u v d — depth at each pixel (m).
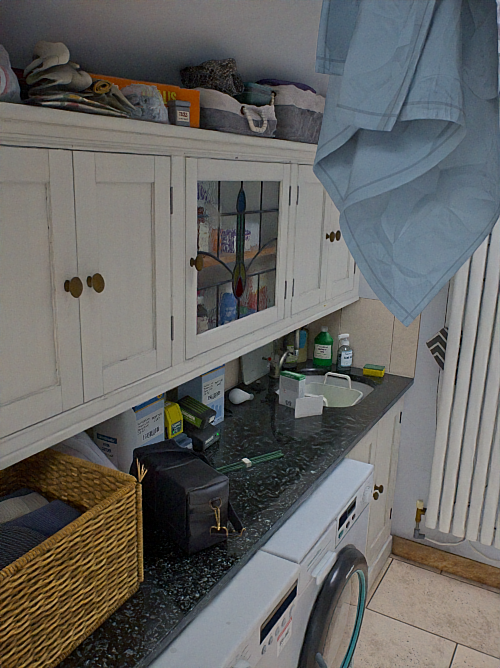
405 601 2.603
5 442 1.112
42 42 1.099
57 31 1.263
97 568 1.141
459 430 2.526
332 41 0.478
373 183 0.481
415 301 0.584
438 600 2.615
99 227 1.251
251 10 1.467
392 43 0.428
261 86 1.680
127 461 1.659
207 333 1.668
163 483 1.432
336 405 2.697
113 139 1.223
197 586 1.296
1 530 1.129
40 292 1.142
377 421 2.258
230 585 1.388
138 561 1.266
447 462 2.585
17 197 1.063
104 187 1.246
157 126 1.299
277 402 2.349
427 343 2.581
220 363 1.737
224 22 1.479
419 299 0.584
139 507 1.232
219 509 1.408
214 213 1.614
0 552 1.073
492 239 2.305
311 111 1.951
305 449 1.956
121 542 1.194
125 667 1.079
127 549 1.221
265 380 2.594
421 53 0.413
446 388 2.514
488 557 2.659
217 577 1.326
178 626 1.193
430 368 2.650
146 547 1.423
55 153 1.109
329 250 2.348
